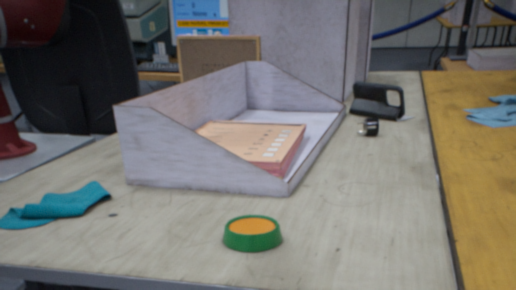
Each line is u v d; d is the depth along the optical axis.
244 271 0.560
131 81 1.625
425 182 0.828
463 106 1.384
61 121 1.681
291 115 1.307
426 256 0.589
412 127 1.180
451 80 1.804
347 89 1.527
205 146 0.767
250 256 0.594
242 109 1.344
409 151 0.997
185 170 0.794
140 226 0.677
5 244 0.627
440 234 0.644
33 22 1.264
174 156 0.787
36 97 1.662
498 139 1.062
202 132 1.008
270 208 0.733
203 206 0.742
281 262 0.579
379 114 1.259
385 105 1.257
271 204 0.747
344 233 0.651
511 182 0.818
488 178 0.839
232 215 0.710
